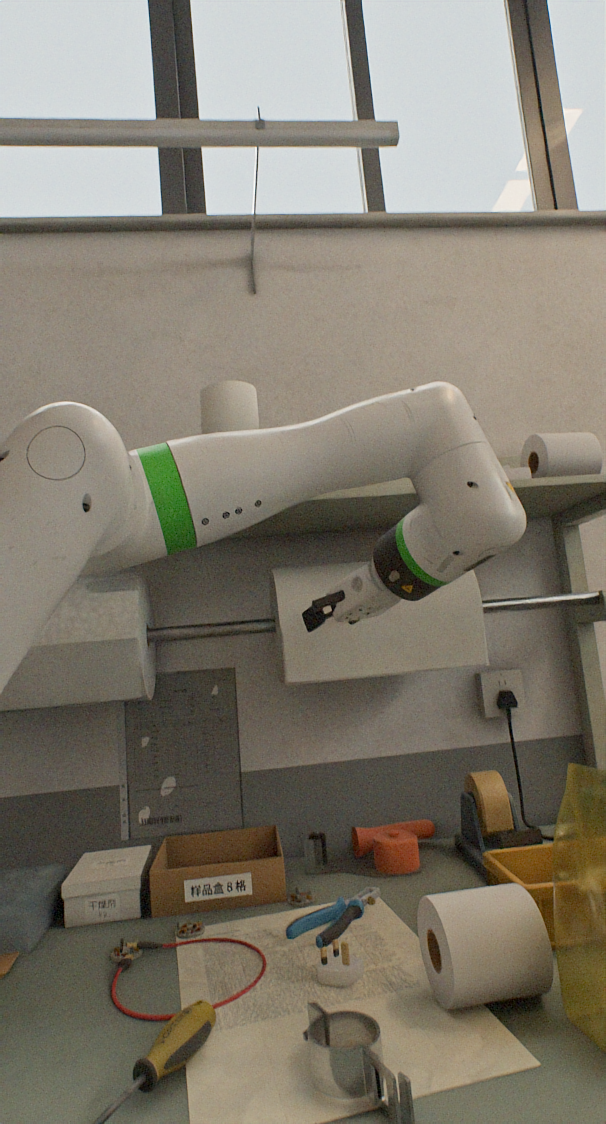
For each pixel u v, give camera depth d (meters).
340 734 1.277
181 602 1.285
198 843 1.144
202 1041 0.603
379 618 1.077
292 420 1.365
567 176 1.645
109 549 0.603
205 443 0.705
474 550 0.746
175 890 0.953
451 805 1.278
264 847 1.152
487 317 1.449
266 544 1.319
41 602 0.494
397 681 1.304
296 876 1.071
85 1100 0.563
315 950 0.797
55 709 1.230
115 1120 0.535
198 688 1.262
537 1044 0.581
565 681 1.339
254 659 1.282
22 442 0.492
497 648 1.335
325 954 0.725
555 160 1.649
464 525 0.732
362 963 0.727
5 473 0.484
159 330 1.366
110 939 0.886
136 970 0.789
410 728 1.292
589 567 1.383
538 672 1.336
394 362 1.409
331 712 1.282
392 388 1.399
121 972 0.787
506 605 1.193
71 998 0.736
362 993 0.688
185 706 1.255
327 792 1.257
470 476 0.735
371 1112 0.516
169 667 1.263
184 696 1.257
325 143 1.065
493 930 0.633
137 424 1.330
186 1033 0.592
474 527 0.727
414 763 1.283
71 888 0.946
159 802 1.223
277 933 0.855
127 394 1.338
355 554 1.335
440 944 0.643
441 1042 0.594
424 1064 0.565
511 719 1.316
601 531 1.398
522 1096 0.520
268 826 1.158
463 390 1.416
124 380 1.342
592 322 1.475
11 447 0.494
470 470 0.737
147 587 1.175
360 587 0.888
